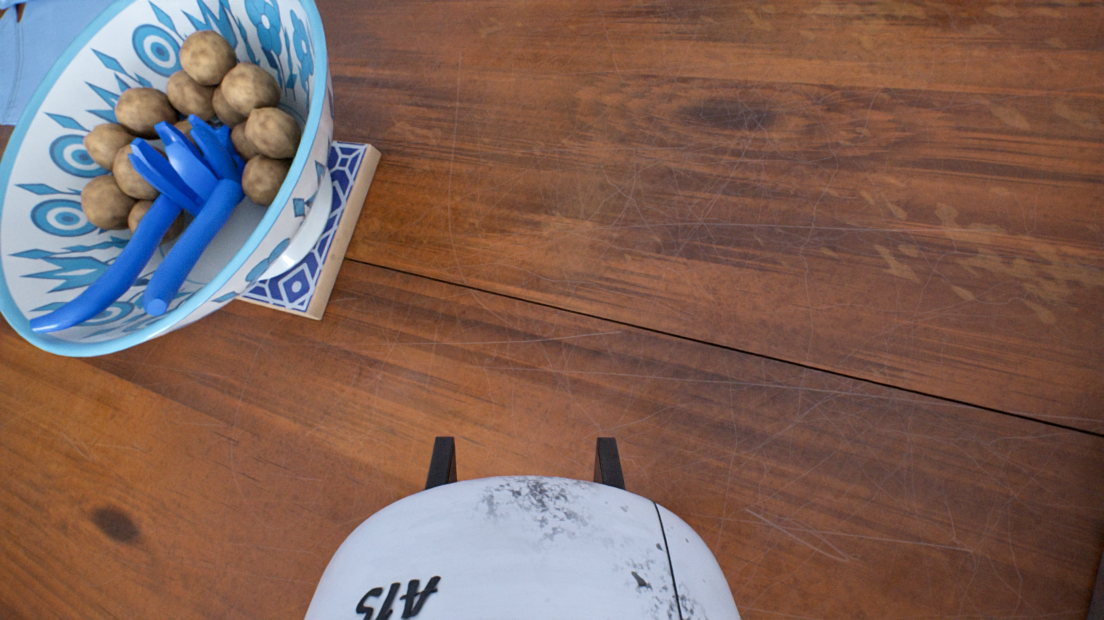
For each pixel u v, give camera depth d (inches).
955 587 9.75
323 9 19.51
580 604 3.08
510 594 3.11
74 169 15.57
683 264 12.87
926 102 12.08
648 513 3.89
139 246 13.38
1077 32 11.47
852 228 11.88
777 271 12.15
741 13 14.12
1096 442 9.65
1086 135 10.93
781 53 13.48
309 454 14.81
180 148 13.21
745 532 11.02
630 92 14.56
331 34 19.02
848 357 11.25
